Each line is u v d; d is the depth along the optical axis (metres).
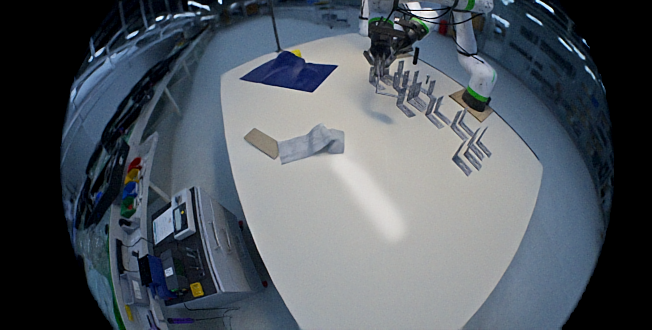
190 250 0.501
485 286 0.316
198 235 0.587
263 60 1.158
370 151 0.611
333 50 1.158
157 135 0.969
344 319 0.329
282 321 0.810
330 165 0.585
